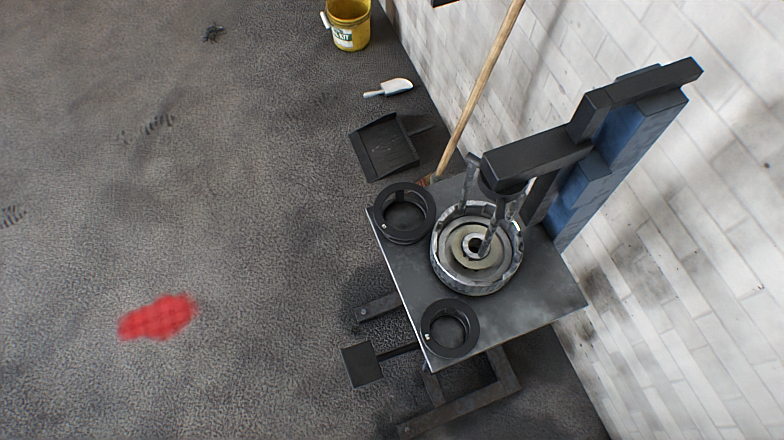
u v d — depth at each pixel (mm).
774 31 606
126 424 1495
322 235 1764
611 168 611
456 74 1670
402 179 1861
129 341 1605
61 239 1767
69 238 1768
